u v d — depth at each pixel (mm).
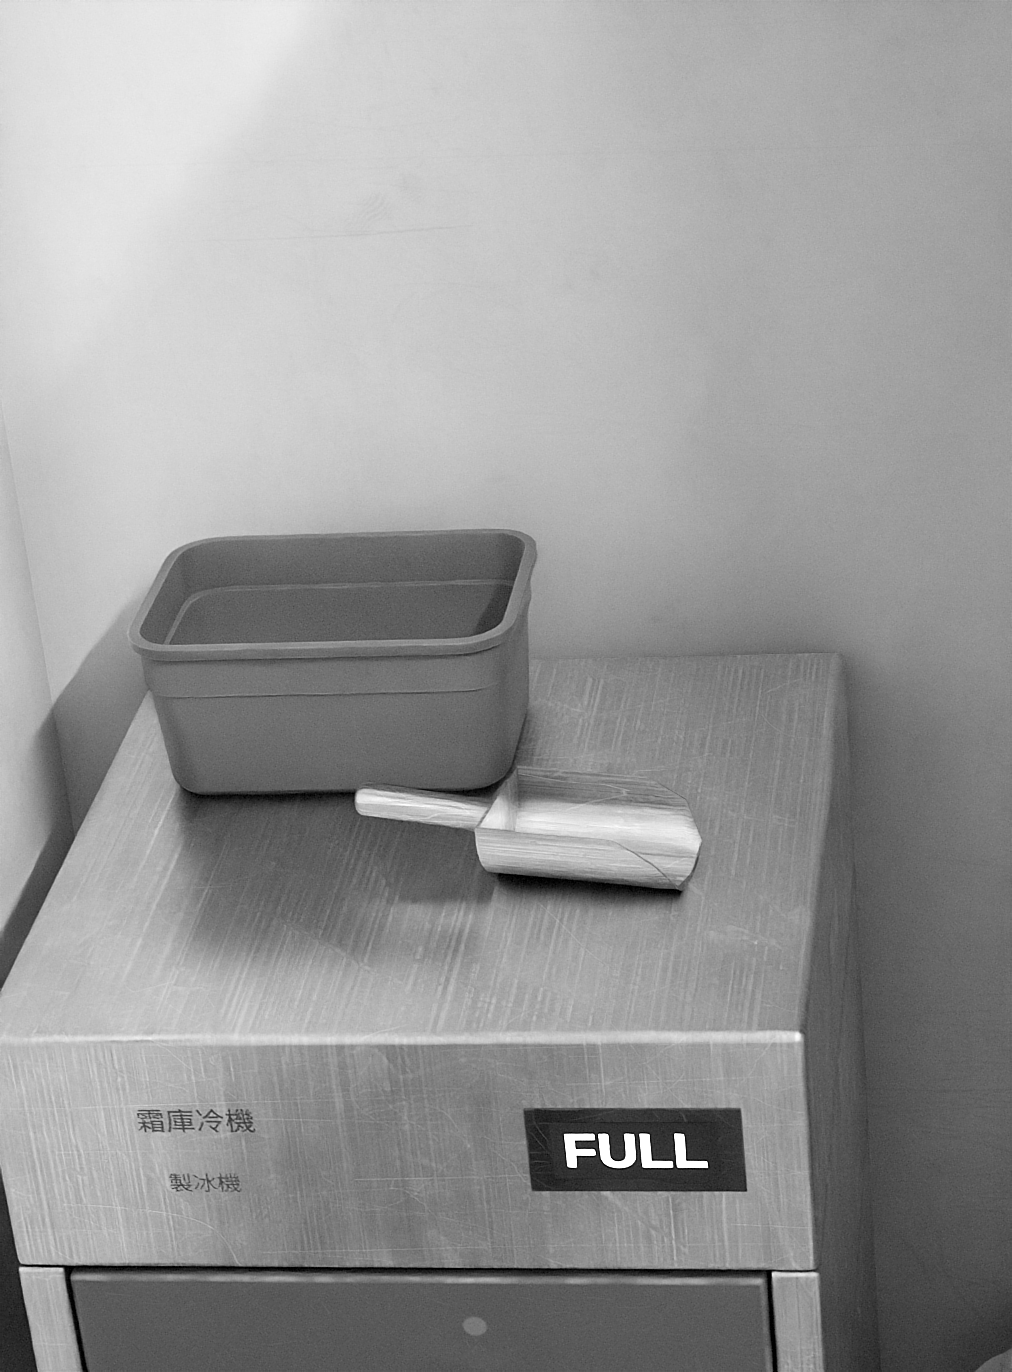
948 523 2387
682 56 2258
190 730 2280
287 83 2303
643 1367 2107
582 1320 2096
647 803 2184
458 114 2297
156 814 2296
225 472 2444
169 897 2194
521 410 2391
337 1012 2051
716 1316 2081
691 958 2069
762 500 2398
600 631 2462
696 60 2258
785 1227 2046
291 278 2368
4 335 2418
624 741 2327
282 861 2223
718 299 2333
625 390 2373
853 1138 2410
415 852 2217
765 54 2250
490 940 2110
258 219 2351
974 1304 2691
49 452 2455
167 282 2382
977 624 2419
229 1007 2068
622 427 2386
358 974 2088
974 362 2329
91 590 2503
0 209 2374
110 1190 2102
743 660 2420
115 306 2396
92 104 2329
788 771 2268
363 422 2411
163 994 2089
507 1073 2022
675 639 2457
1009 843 2497
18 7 2304
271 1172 2079
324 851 2229
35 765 2506
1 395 2440
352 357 2389
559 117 2289
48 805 2536
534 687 2413
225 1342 2142
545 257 2336
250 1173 2081
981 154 2261
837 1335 2202
